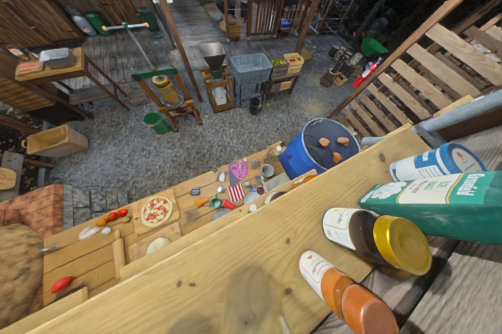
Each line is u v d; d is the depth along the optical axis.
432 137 0.500
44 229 0.863
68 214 0.990
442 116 0.465
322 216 0.209
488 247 0.146
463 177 0.136
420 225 0.150
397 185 0.194
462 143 0.472
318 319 0.158
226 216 0.613
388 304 0.146
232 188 1.056
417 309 0.129
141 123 2.086
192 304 0.147
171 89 1.568
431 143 0.507
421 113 1.312
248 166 1.162
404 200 0.158
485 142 0.388
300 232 0.195
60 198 0.981
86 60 1.577
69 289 0.703
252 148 2.212
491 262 0.133
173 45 2.923
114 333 0.129
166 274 0.154
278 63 2.177
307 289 0.169
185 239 0.554
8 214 0.821
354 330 0.089
